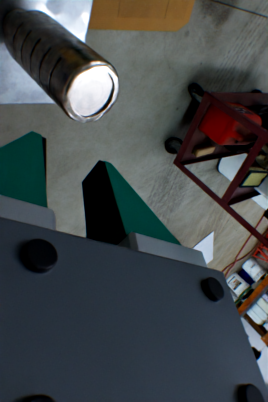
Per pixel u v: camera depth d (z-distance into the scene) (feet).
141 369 0.181
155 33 4.561
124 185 0.401
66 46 0.491
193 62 5.413
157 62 4.934
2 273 0.166
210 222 11.088
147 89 5.178
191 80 5.680
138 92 5.102
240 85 6.714
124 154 5.896
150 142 6.131
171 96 5.637
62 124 4.616
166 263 0.252
